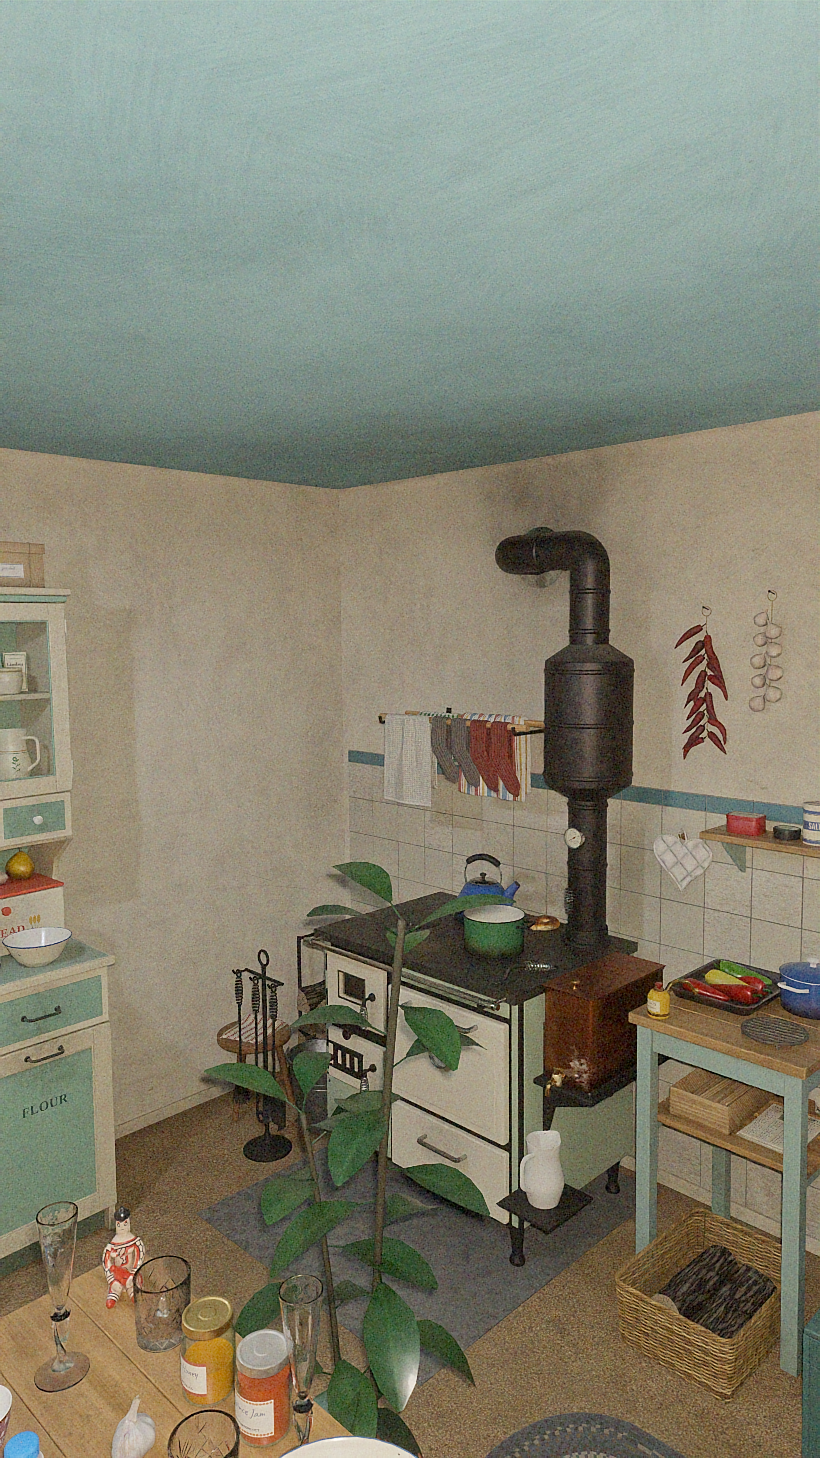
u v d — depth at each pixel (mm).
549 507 3304
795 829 2711
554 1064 2714
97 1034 2887
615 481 3115
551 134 1128
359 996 3169
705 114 1092
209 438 2896
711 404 2519
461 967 2862
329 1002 3220
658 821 3093
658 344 1970
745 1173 2986
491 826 3590
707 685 2939
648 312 1768
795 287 1653
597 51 970
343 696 4135
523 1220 2749
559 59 982
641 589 3080
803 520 2707
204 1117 3652
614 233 1411
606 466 3134
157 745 3526
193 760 3638
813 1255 2849
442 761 3269
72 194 1274
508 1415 2289
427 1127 2937
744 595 2843
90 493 3284
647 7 905
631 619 3114
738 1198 3010
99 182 1240
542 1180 2584
